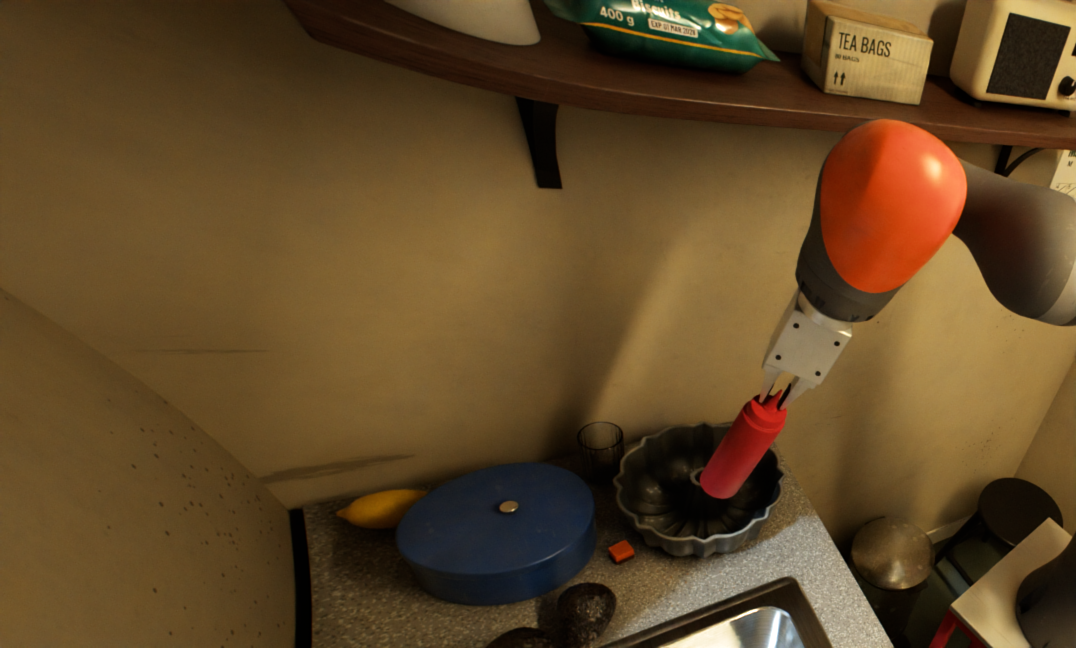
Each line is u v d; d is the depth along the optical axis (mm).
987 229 664
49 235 742
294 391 871
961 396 1768
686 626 974
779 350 692
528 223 846
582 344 1004
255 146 725
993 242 659
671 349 1107
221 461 871
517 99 757
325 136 730
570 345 994
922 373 1584
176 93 699
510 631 839
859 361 1414
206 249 764
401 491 949
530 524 922
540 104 700
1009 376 1848
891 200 540
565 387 1039
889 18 847
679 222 959
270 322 816
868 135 539
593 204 873
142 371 821
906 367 1529
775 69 814
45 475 648
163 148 717
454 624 891
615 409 1126
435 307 861
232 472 880
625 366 1077
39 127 702
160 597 687
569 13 635
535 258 879
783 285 1151
